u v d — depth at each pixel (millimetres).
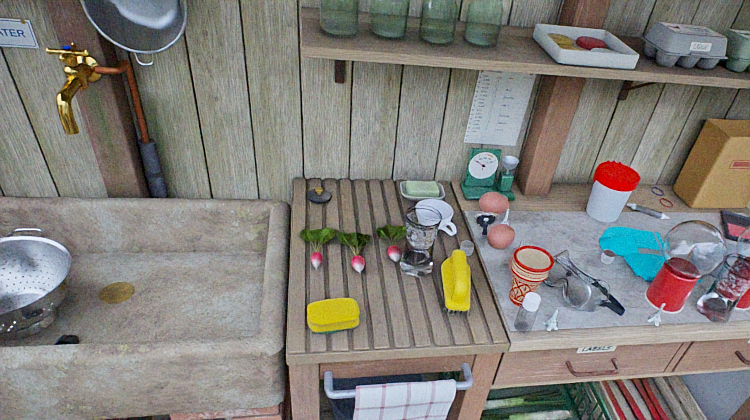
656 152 1520
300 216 1230
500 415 1656
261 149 1293
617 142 1471
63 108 930
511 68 1009
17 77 1090
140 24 1065
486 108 1327
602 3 1131
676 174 1589
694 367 1235
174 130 1222
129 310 1136
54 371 873
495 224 1308
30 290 1114
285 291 1065
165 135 1226
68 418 965
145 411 992
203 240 1284
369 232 1218
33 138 1177
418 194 1339
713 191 1485
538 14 1196
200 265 1273
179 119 1207
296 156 1322
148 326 1110
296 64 1173
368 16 1103
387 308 1045
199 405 1008
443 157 1402
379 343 965
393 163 1403
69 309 1117
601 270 1221
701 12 1263
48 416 951
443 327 1018
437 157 1407
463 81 1270
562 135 1335
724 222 1452
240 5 1176
